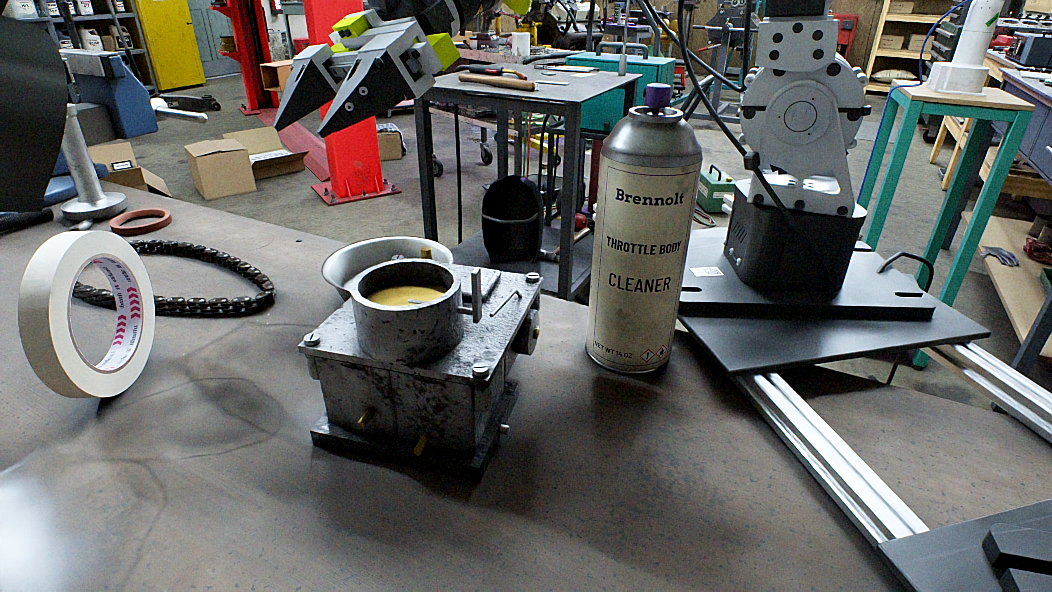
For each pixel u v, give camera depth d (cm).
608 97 226.4
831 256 43.8
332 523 29.8
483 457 32.5
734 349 39.7
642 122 34.2
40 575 26.6
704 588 26.8
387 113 538.3
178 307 47.7
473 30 956.4
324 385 33.4
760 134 41.9
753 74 41.9
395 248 53.9
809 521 30.2
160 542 28.5
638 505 31.1
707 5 779.8
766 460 34.1
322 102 48.1
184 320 47.1
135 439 34.8
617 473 33.1
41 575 26.6
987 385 39.2
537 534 29.4
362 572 27.3
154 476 32.3
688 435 35.9
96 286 52.0
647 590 26.7
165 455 33.7
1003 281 212.2
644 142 33.7
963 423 37.0
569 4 367.5
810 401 38.9
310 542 28.7
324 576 27.1
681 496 31.7
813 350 39.7
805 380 41.0
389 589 26.6
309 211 325.8
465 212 326.7
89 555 27.7
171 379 40.1
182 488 31.6
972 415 37.7
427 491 31.8
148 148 443.6
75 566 27.1
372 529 29.5
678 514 30.6
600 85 180.4
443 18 44.7
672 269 37.5
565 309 49.4
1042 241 239.8
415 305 29.7
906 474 33.1
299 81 46.4
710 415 37.6
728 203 69.3
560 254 182.5
